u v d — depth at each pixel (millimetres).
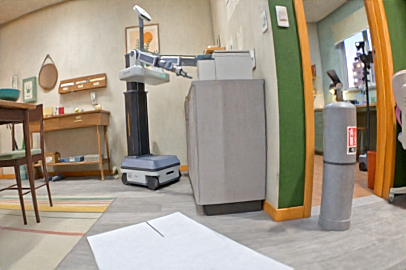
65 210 1637
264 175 1339
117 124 2997
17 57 2973
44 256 955
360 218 989
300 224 1101
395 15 966
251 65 1316
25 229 1257
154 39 2833
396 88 943
